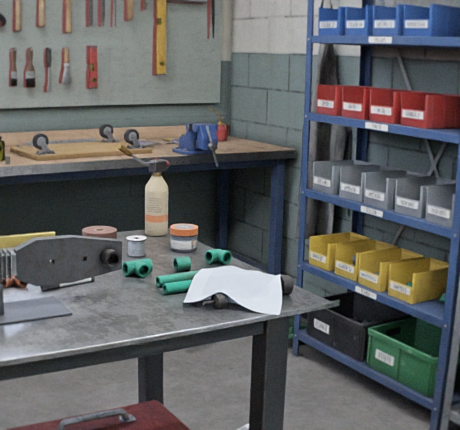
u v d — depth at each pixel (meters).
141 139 4.095
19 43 3.762
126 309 1.540
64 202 4.103
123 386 3.138
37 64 3.835
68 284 1.672
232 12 4.407
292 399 3.057
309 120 3.326
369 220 3.531
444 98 2.730
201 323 1.472
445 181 2.953
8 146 3.842
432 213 2.713
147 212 2.157
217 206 4.558
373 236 3.516
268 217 4.272
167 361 3.422
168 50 4.209
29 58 3.764
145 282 1.728
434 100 2.706
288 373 3.319
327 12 3.204
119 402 2.986
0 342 1.332
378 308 3.431
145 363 2.202
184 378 3.242
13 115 3.859
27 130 3.915
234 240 4.615
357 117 3.041
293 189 4.041
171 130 4.322
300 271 3.431
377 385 3.195
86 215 4.186
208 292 1.656
